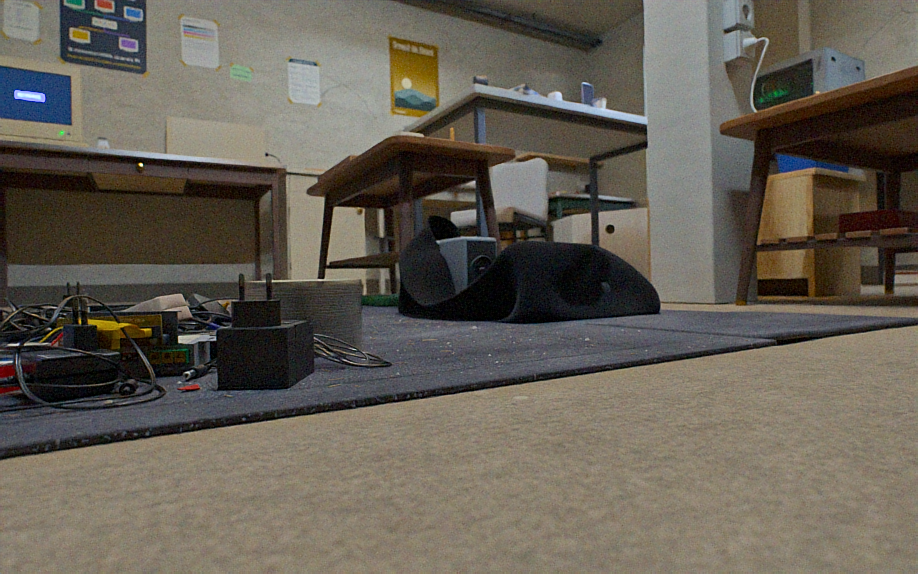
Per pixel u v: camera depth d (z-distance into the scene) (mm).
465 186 3623
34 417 290
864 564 136
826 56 2852
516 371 404
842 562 137
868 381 362
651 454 224
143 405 314
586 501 179
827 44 3226
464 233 4271
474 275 1083
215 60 3347
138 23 3135
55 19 2936
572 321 863
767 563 137
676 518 164
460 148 1410
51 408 312
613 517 166
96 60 3028
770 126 1258
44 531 165
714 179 1362
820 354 486
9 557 150
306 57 3642
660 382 377
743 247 1294
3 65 2450
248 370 355
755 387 352
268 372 355
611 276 987
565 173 4819
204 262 3306
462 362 455
